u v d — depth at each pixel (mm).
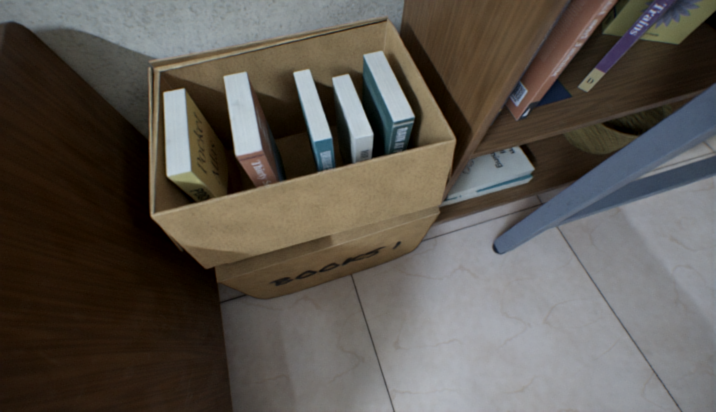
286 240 408
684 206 865
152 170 340
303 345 717
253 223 363
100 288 372
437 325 734
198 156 379
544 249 814
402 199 409
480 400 667
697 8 514
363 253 629
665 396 671
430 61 472
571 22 363
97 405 326
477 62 363
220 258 398
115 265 408
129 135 535
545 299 758
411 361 701
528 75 446
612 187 446
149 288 465
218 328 662
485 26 333
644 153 390
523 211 862
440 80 459
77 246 357
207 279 679
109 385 347
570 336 721
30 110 352
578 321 736
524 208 866
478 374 689
